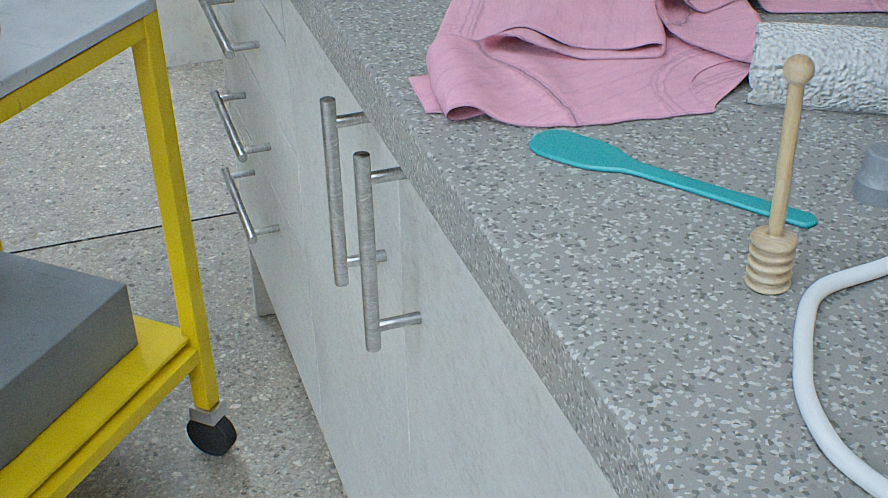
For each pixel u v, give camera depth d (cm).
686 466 42.8
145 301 203.9
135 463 169.8
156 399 152.5
